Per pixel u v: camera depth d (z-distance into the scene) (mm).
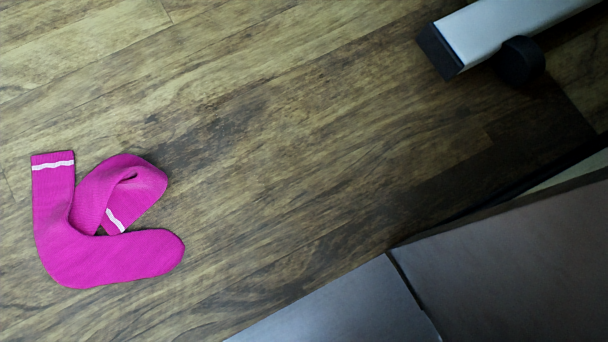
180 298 740
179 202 783
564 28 867
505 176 789
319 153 804
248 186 790
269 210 778
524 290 502
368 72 846
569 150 800
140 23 881
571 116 818
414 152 803
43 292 745
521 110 822
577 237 411
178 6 890
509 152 801
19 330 729
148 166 793
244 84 843
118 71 853
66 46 869
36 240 759
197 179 794
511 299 527
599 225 386
